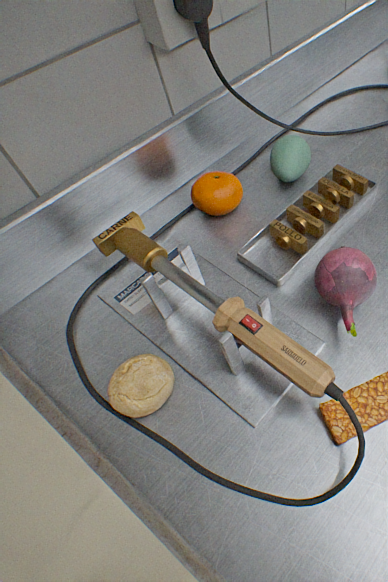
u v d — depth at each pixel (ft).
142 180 1.850
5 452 1.350
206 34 1.574
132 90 1.664
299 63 2.296
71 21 1.368
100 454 1.298
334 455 1.364
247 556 1.206
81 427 1.407
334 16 2.433
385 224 1.941
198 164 2.076
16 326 1.621
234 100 2.047
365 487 1.311
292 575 1.182
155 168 1.874
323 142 2.277
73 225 1.690
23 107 1.386
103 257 1.816
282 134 2.300
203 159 2.086
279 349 1.274
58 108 1.475
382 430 1.411
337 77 2.646
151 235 1.890
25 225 1.530
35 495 1.280
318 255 1.834
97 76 1.526
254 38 2.032
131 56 1.589
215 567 1.190
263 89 2.172
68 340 1.567
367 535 1.238
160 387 1.373
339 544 1.225
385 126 2.363
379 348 1.583
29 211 1.525
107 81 1.565
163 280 1.507
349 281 1.504
